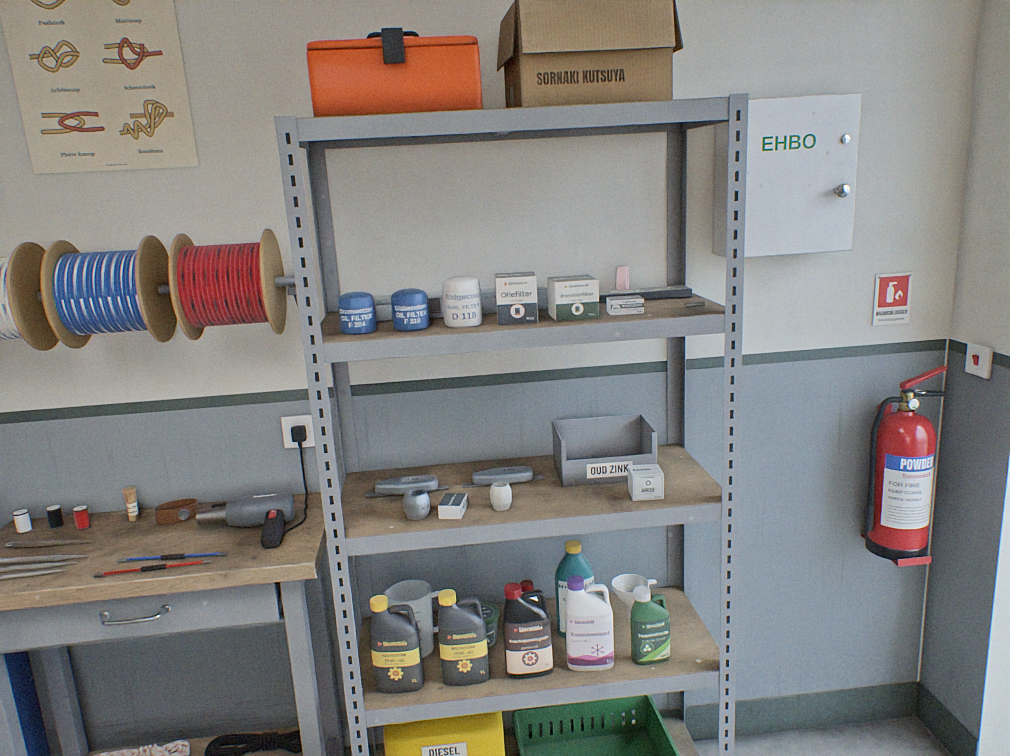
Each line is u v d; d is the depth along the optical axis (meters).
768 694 2.347
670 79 1.572
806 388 2.116
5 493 1.963
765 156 1.819
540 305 1.780
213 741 2.085
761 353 2.077
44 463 1.955
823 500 2.205
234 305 1.681
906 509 2.047
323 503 1.633
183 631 1.747
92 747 2.160
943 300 2.094
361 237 1.899
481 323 1.663
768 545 2.223
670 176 1.935
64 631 1.703
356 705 1.758
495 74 1.839
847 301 2.067
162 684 2.136
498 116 1.481
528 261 1.955
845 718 2.390
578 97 1.557
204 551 1.745
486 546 2.134
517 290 1.616
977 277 1.998
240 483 2.019
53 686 2.004
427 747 1.928
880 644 2.343
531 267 1.959
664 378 2.067
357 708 1.760
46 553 1.782
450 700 1.786
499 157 1.886
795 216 1.862
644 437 1.962
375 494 1.873
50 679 1.998
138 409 1.945
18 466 1.950
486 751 1.949
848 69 1.920
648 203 1.950
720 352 2.066
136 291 1.646
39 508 1.981
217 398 1.958
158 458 1.981
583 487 1.854
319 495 2.021
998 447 1.970
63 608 1.690
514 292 1.617
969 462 2.081
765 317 2.055
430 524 1.702
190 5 1.739
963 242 2.039
